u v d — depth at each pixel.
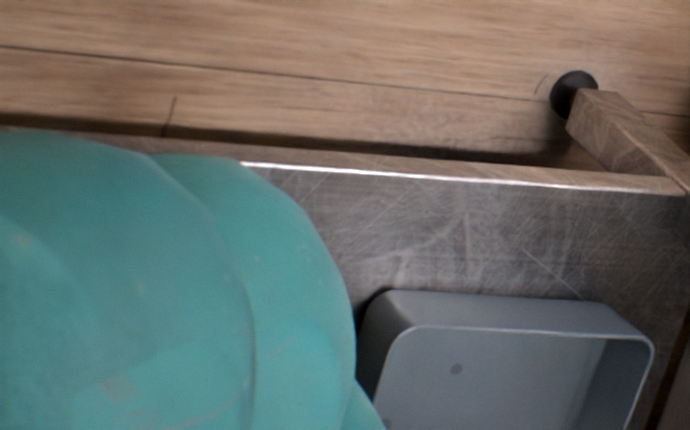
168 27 1.088
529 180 1.037
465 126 1.232
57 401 0.057
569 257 1.078
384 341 0.983
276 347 0.080
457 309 1.016
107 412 0.058
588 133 1.207
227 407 0.063
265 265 0.081
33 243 0.059
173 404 0.060
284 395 0.080
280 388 0.080
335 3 1.137
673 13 1.273
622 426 1.095
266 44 1.127
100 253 0.060
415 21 1.172
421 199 1.003
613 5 1.244
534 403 1.117
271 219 0.083
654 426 1.471
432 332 1.049
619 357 1.102
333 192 0.972
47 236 0.059
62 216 0.060
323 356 0.083
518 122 1.253
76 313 0.058
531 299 1.068
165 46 1.094
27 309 0.058
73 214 0.060
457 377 1.075
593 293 1.102
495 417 1.106
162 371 0.060
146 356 0.060
